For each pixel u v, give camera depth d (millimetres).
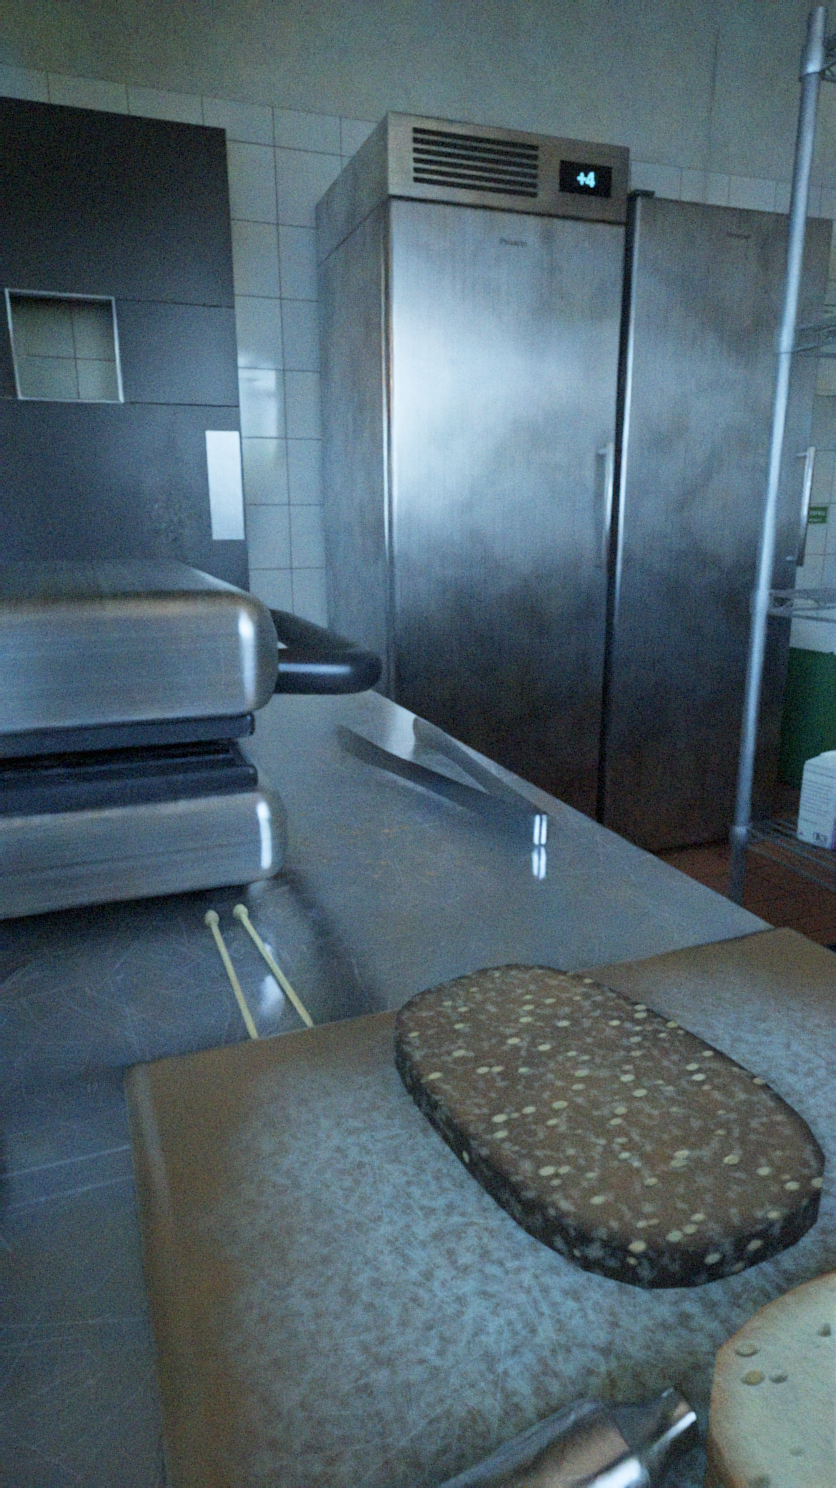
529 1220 197
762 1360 155
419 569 2323
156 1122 235
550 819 510
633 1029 260
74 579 426
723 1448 141
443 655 2402
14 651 332
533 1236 197
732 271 2439
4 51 2346
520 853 459
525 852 461
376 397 2303
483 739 2503
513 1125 219
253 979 336
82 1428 173
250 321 2690
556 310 2292
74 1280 205
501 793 531
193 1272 189
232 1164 220
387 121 2060
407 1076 245
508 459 2339
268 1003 320
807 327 1281
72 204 2324
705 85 3020
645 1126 219
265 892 414
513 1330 175
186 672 355
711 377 2491
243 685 365
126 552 2558
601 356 2364
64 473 2458
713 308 2445
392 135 2066
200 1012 314
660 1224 189
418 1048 251
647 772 2725
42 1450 169
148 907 399
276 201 2643
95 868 360
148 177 2367
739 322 2482
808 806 1405
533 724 2548
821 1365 154
